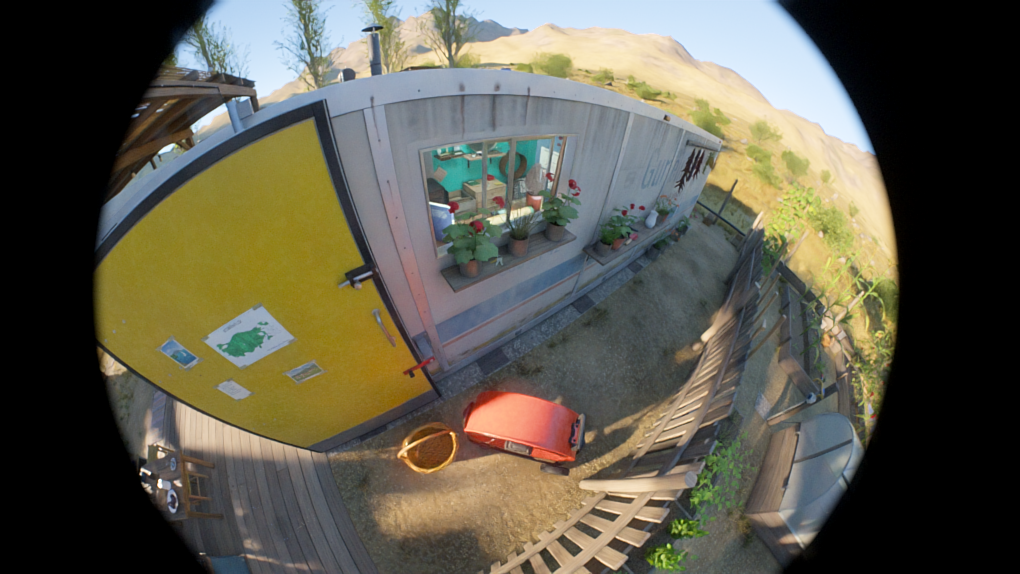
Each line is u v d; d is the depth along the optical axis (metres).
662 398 1.685
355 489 1.160
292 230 0.457
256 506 0.801
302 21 3.320
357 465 1.287
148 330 0.213
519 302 1.738
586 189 1.299
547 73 20.506
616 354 2.008
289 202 0.412
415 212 0.805
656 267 2.890
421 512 1.126
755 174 9.818
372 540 0.922
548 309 2.177
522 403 1.038
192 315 0.334
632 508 0.667
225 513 0.610
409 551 0.914
